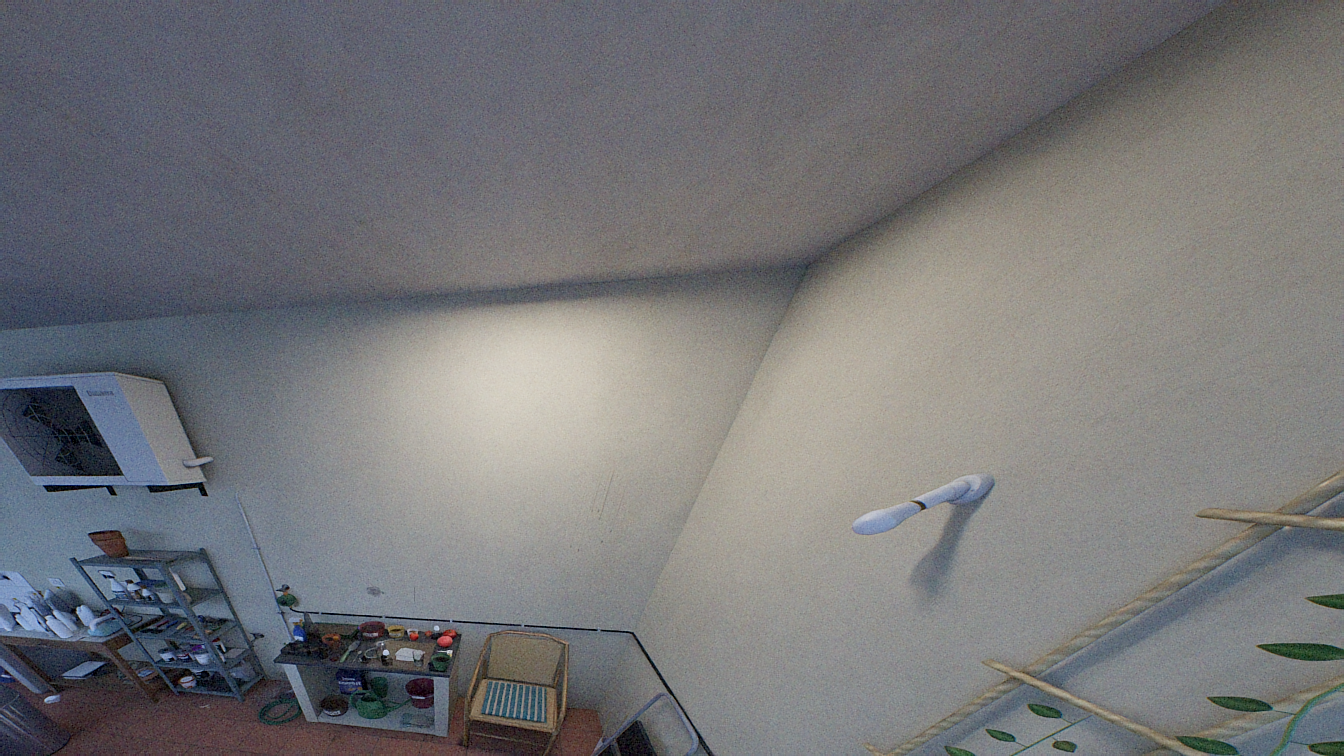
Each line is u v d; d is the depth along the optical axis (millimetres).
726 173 755
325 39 501
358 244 997
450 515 1885
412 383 1525
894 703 751
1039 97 598
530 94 582
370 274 1167
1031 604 576
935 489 686
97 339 1605
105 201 815
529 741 2198
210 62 528
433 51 517
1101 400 532
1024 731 567
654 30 495
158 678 2952
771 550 1148
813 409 1052
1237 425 429
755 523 1237
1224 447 435
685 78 560
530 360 1412
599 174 754
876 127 650
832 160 725
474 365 1451
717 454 1520
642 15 478
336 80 556
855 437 911
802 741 954
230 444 1822
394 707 2528
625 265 1130
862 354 920
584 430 1539
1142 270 510
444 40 504
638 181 775
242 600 2546
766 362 1284
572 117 623
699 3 465
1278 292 415
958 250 737
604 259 1093
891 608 779
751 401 1340
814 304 1098
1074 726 520
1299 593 385
